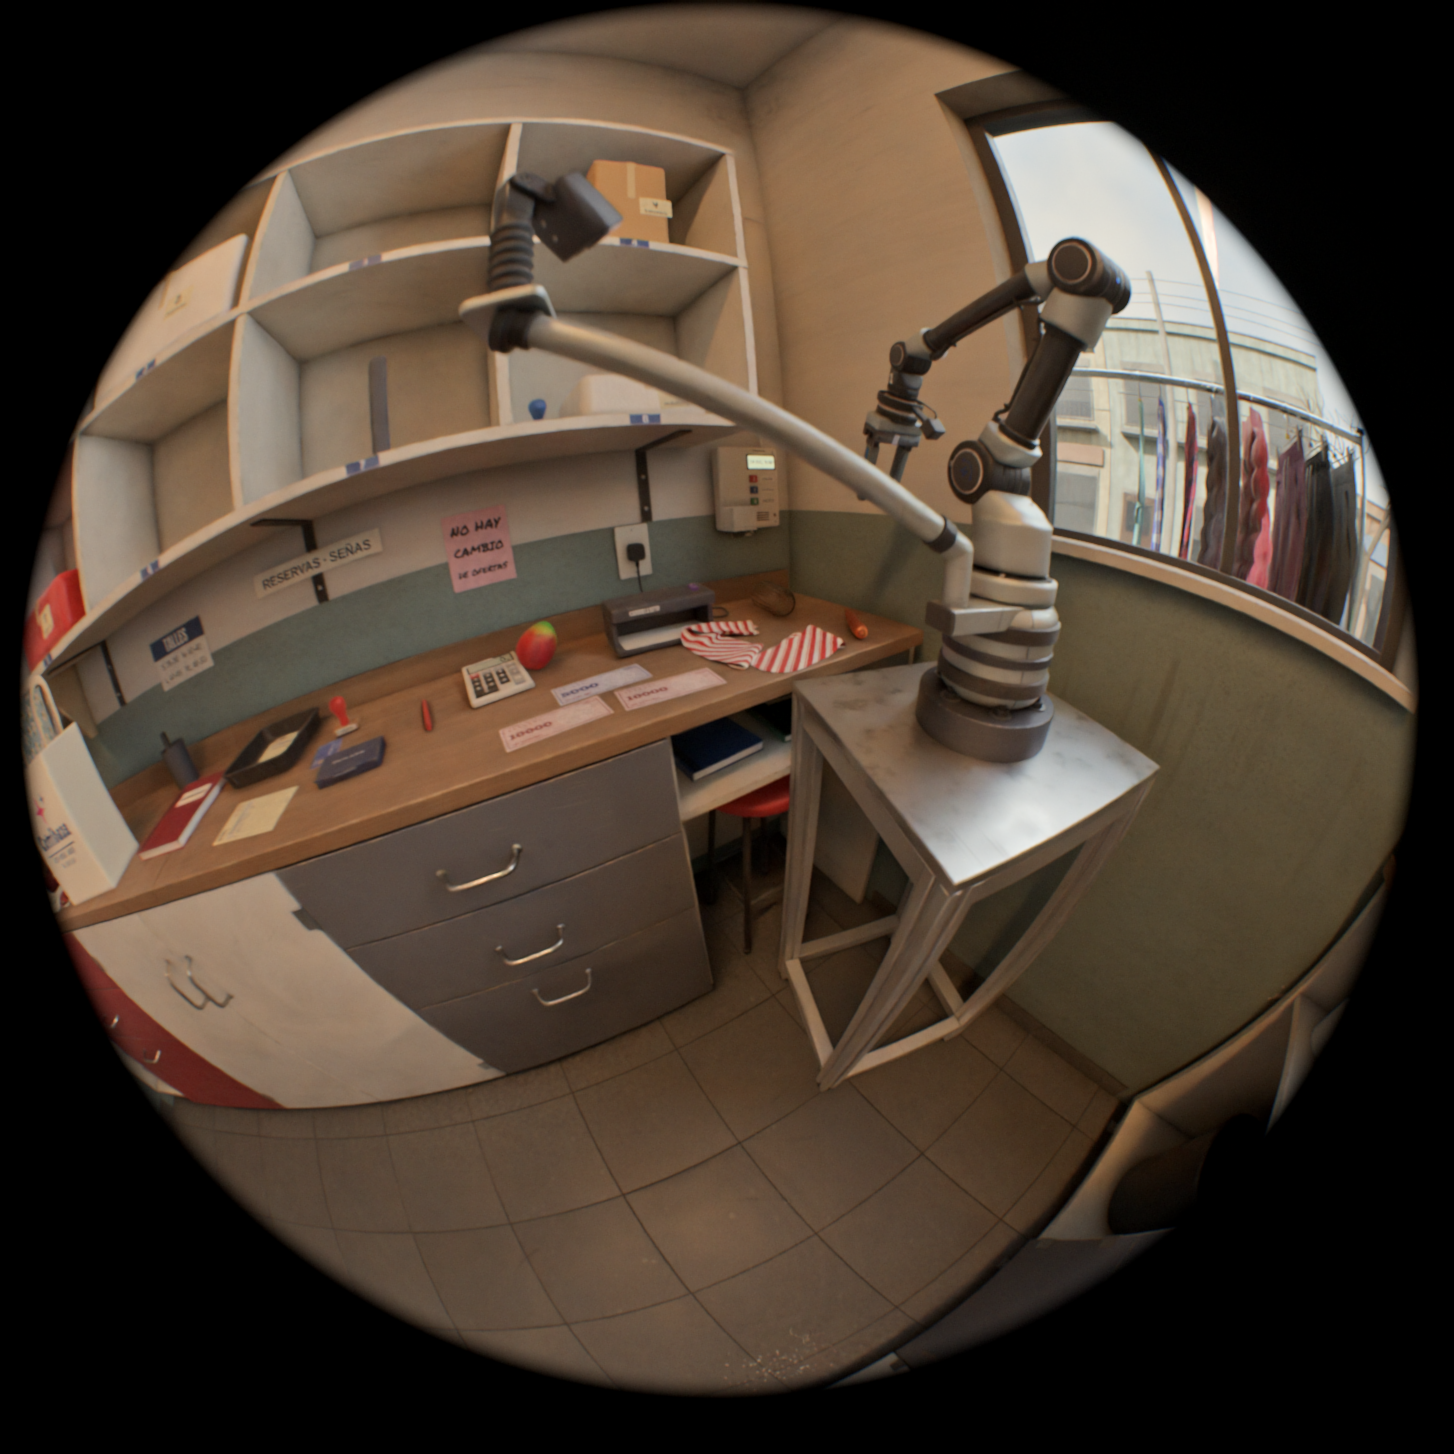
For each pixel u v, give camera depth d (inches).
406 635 26.10
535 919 20.70
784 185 19.45
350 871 13.80
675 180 15.33
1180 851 14.43
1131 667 16.86
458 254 10.68
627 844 22.23
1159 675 15.22
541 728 20.08
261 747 18.82
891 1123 22.16
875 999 16.28
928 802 13.64
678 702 21.69
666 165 13.28
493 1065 23.93
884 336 22.75
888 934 40.60
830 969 38.91
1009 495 13.01
